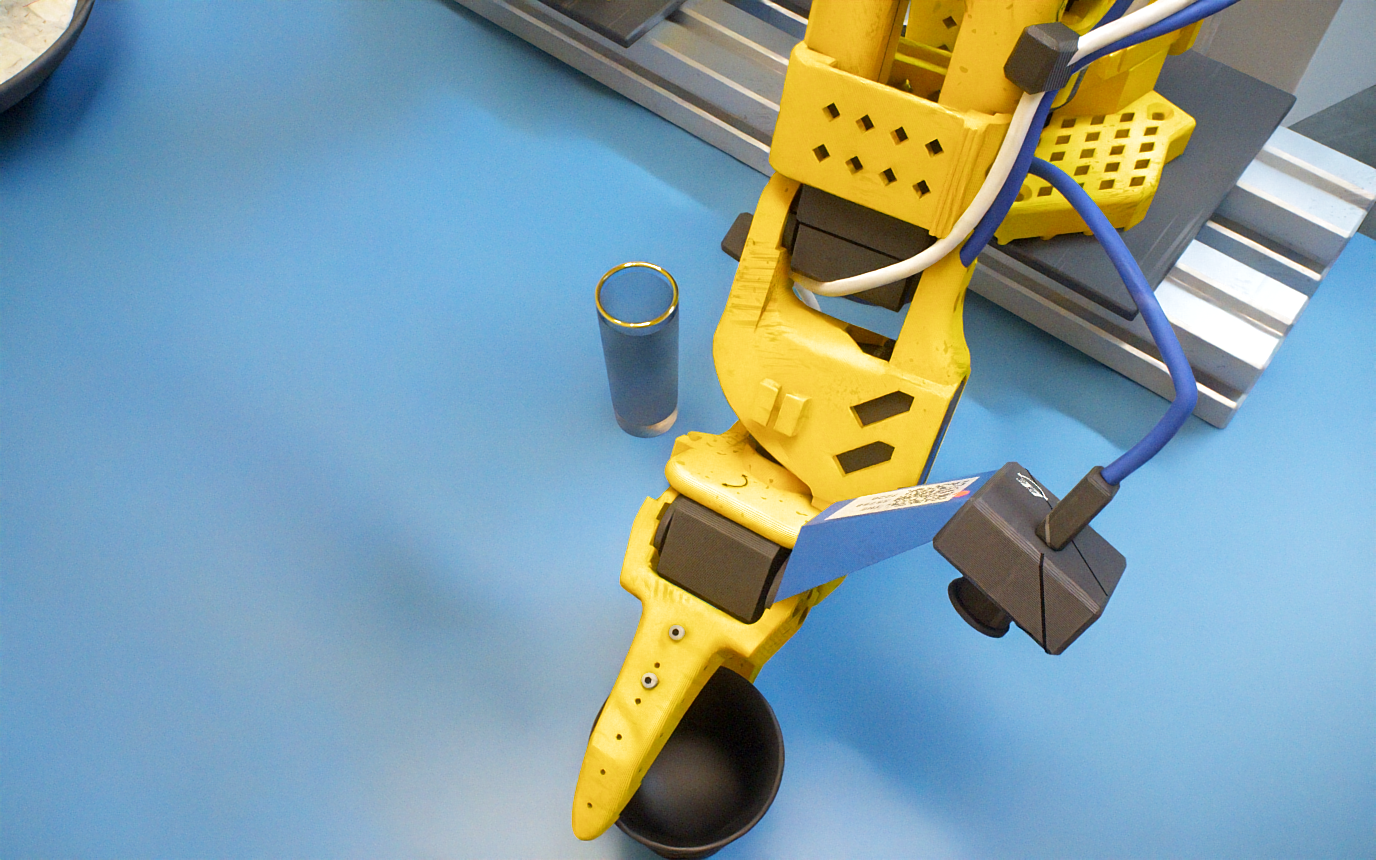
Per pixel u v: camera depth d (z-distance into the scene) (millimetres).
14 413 439
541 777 366
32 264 478
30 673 385
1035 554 250
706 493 299
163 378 447
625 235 486
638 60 504
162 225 489
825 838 357
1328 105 1836
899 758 370
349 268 477
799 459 302
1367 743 372
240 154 511
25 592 400
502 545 410
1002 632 272
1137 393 444
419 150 512
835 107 270
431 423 437
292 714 377
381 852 354
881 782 366
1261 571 404
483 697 380
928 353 286
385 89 533
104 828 358
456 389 445
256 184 501
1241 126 454
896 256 281
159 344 456
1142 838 356
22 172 505
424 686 382
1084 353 454
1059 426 436
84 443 432
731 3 555
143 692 381
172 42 550
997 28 250
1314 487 422
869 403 294
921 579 403
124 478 424
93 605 397
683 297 468
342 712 378
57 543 410
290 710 378
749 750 343
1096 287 411
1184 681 383
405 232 487
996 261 457
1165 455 429
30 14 511
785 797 363
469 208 494
